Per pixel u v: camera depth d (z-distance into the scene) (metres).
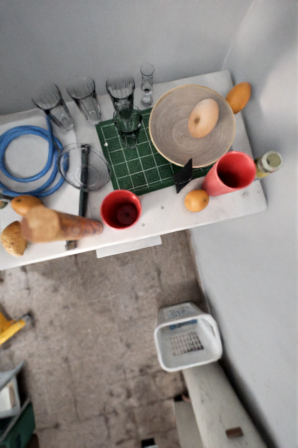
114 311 1.177
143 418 1.124
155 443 1.112
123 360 1.152
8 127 0.377
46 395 1.134
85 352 1.155
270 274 0.450
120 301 1.182
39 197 0.365
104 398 1.133
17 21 0.284
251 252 0.512
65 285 1.190
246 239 0.523
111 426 1.120
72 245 0.335
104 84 0.434
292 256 0.369
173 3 0.305
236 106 0.336
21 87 0.395
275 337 0.487
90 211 0.364
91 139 0.376
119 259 1.204
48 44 0.325
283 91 0.309
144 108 0.382
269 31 0.311
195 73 0.461
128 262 1.203
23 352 1.155
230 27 0.366
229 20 0.352
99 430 1.118
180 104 0.357
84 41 0.333
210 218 0.363
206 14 0.333
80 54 0.354
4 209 0.363
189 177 0.312
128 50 0.367
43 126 0.377
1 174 0.368
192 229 1.073
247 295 0.589
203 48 0.398
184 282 1.192
